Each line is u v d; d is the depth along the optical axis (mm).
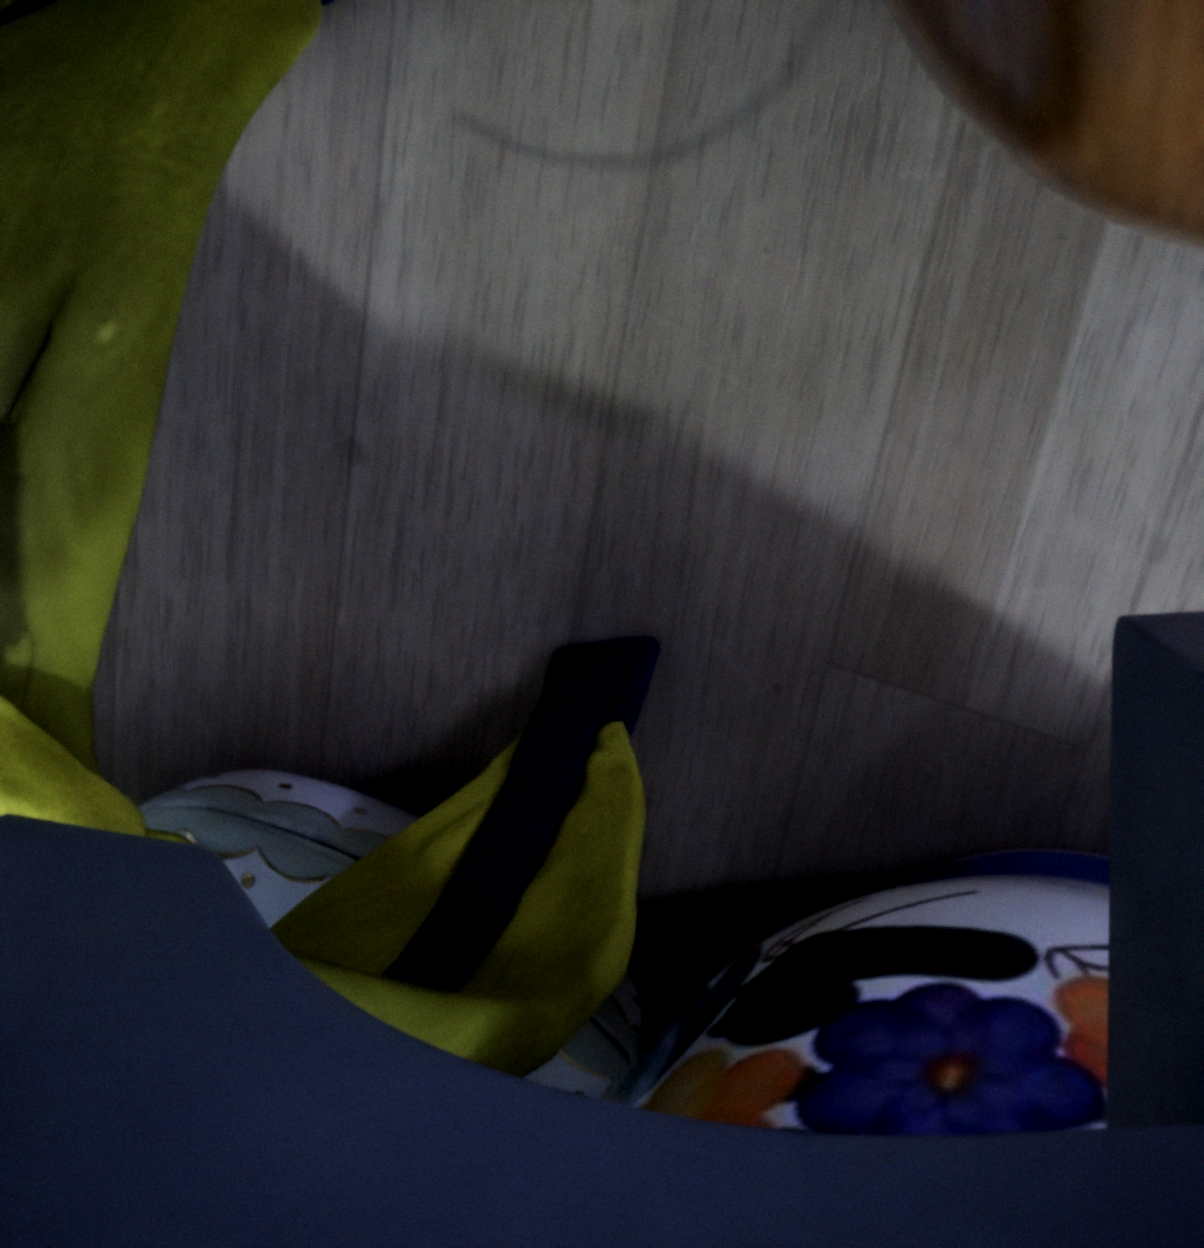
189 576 406
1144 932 158
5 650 229
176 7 259
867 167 324
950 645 358
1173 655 144
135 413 235
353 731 411
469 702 398
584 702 366
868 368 340
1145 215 229
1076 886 340
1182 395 325
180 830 392
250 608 405
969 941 316
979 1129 283
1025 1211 81
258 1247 82
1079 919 322
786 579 363
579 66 332
